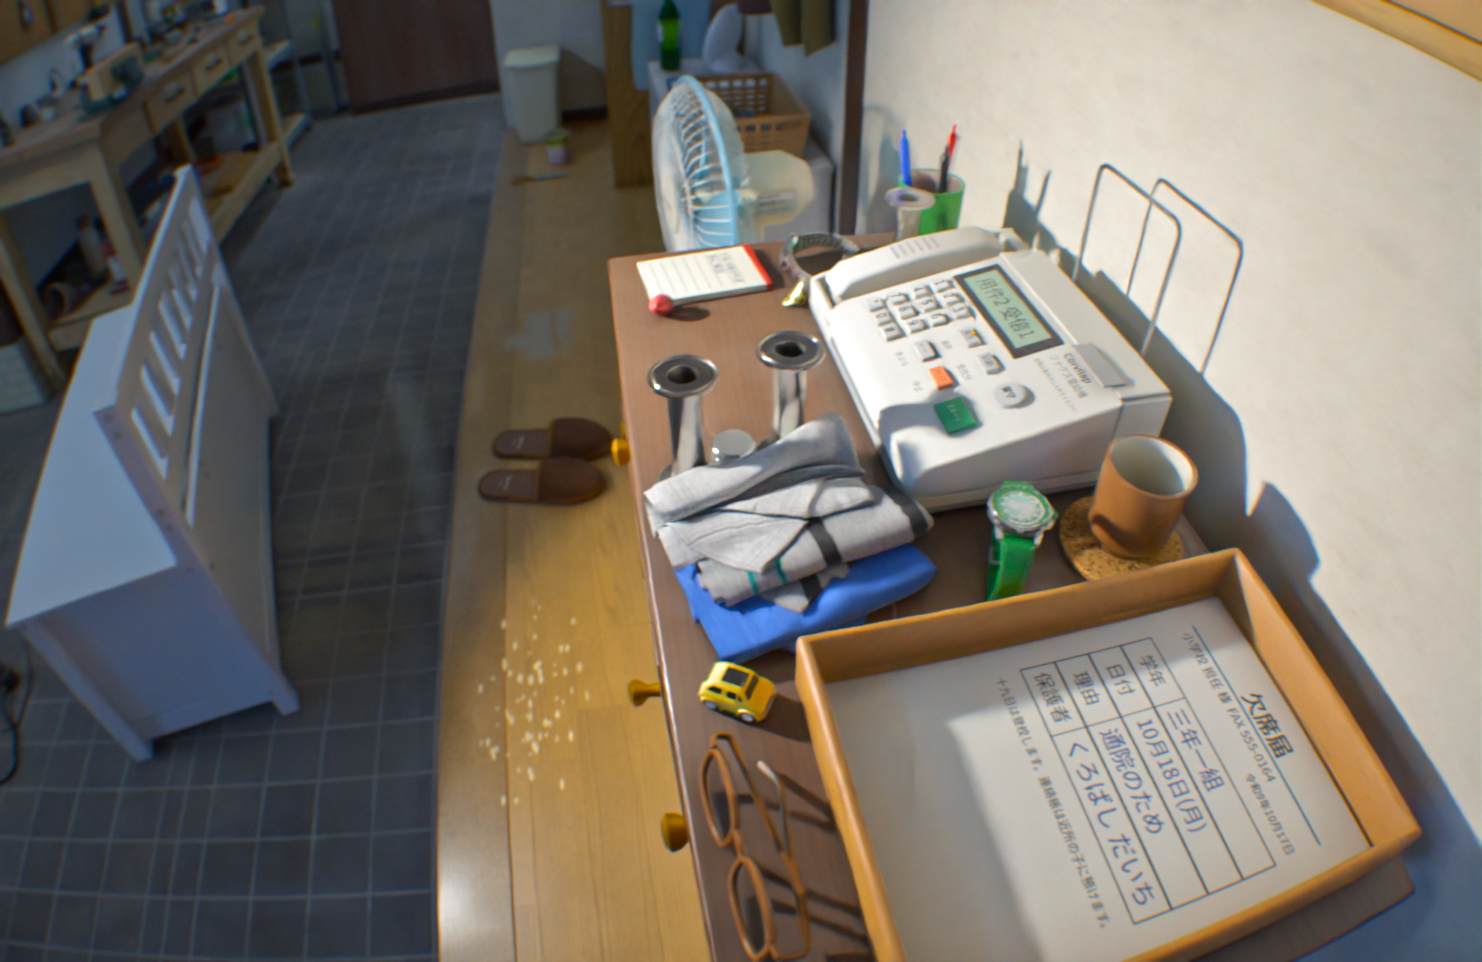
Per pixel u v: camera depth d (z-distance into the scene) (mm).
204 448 1418
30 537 1173
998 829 431
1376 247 436
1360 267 453
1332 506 509
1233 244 577
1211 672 504
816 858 432
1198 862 406
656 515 618
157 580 1170
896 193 826
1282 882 390
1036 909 395
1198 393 652
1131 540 558
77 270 2231
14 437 2087
